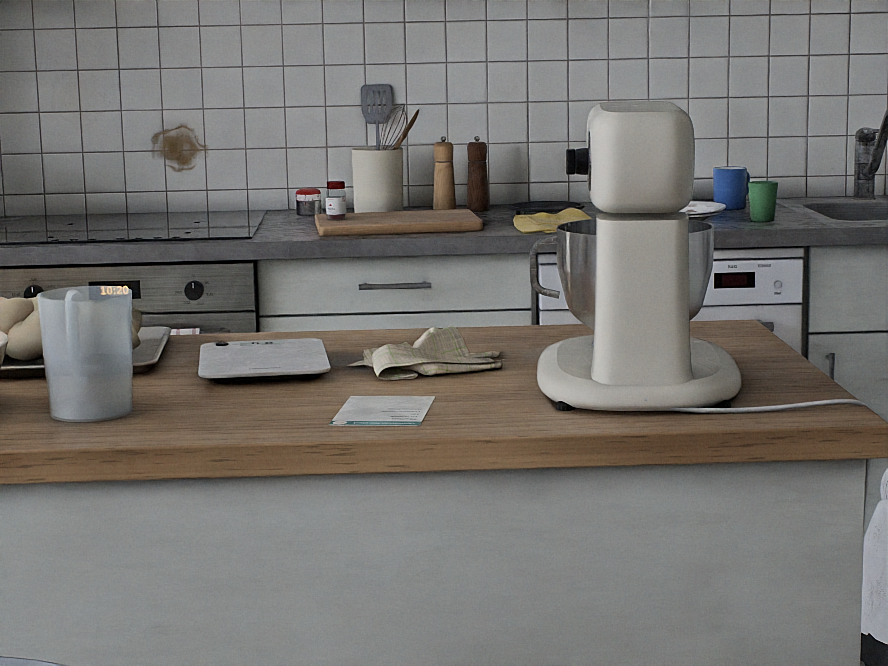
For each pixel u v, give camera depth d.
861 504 1.912
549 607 1.920
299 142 4.113
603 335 1.940
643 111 1.905
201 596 1.901
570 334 2.435
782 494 1.906
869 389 3.698
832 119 4.156
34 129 4.080
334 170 4.129
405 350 2.198
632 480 1.896
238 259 3.546
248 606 1.905
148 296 3.569
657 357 1.933
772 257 3.625
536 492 1.894
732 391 1.965
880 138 3.914
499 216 3.912
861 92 4.146
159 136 4.096
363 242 3.550
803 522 1.913
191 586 1.898
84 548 1.884
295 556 1.896
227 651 1.914
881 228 3.590
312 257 3.552
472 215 3.752
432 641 1.922
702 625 1.932
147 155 4.103
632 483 1.896
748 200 4.146
